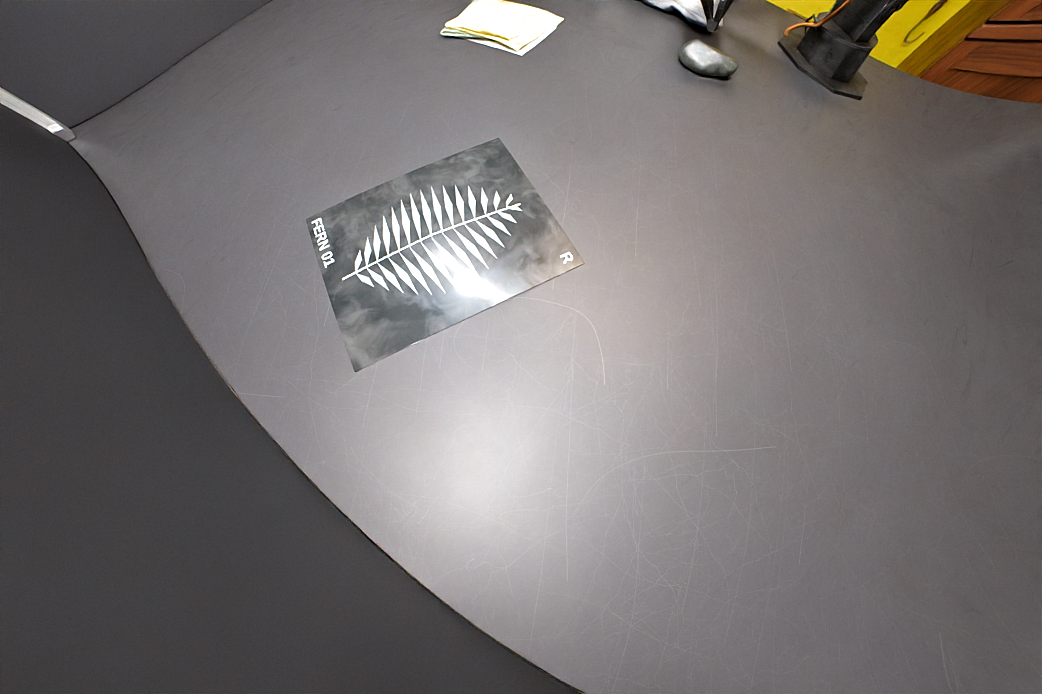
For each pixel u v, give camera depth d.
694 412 0.336
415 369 0.349
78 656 0.078
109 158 0.471
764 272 0.387
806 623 0.260
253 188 0.426
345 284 0.377
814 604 0.266
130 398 0.175
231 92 0.507
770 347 0.357
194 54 0.573
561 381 0.346
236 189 0.427
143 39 0.508
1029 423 0.322
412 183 0.420
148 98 0.526
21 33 0.441
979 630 0.256
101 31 0.474
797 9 1.201
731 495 0.309
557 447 0.326
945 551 0.276
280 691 0.100
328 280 0.378
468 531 0.302
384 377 0.346
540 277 0.380
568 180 0.424
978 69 0.881
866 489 0.303
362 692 0.126
